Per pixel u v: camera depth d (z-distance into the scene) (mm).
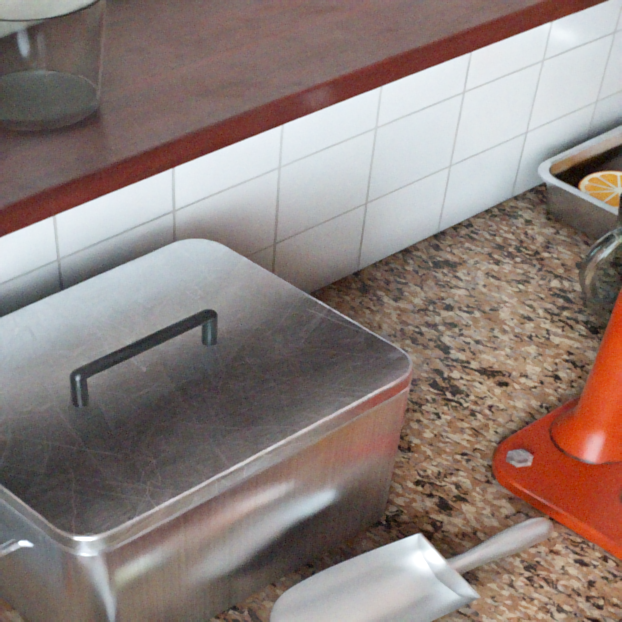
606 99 1424
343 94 846
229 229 1153
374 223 1294
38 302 989
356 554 1069
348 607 1022
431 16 897
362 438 965
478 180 1365
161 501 852
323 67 841
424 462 1147
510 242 1377
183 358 951
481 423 1184
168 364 946
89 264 1065
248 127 808
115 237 1064
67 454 878
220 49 853
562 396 1213
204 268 1025
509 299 1310
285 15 889
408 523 1095
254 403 921
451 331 1272
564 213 1391
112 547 846
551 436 1149
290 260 1244
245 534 949
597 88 1396
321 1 906
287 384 936
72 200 753
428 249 1363
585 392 1103
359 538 1081
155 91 812
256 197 1147
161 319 981
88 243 1047
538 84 1316
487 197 1400
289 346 965
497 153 1353
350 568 1025
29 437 888
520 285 1327
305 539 1020
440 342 1260
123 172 764
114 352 903
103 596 884
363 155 1206
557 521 1102
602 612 1032
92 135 775
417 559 1050
